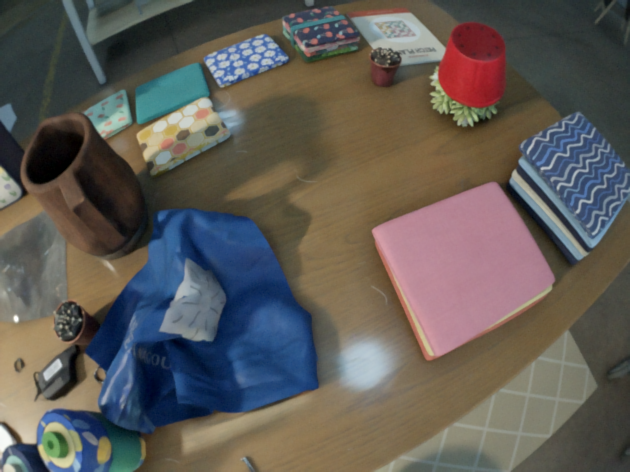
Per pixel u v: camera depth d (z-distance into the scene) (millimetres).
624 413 942
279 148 518
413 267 390
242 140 526
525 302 374
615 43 2267
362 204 476
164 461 323
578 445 915
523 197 463
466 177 499
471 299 373
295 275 431
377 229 412
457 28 421
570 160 412
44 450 199
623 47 2264
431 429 347
